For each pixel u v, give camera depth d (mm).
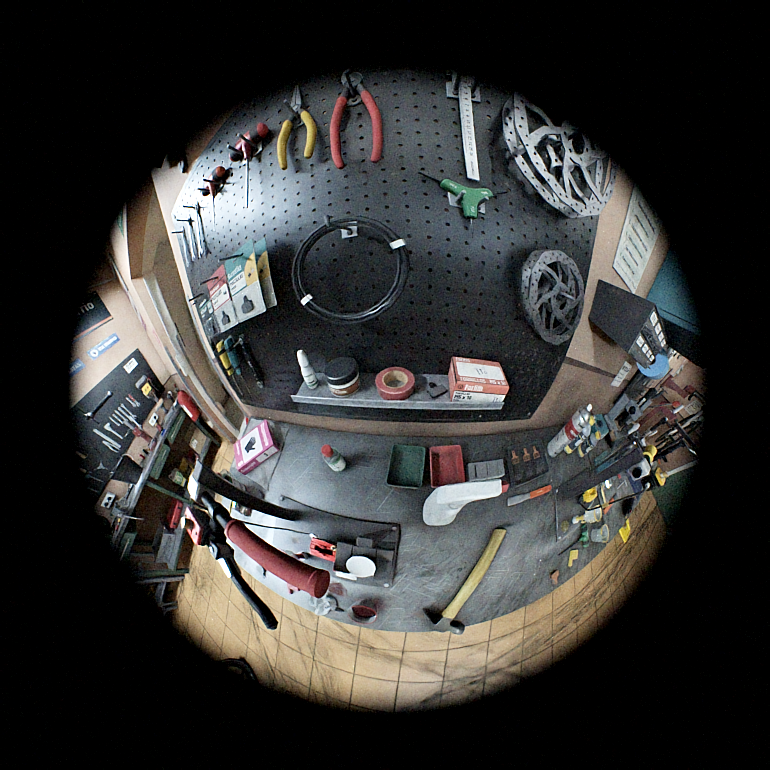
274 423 523
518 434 430
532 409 344
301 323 254
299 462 426
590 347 173
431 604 111
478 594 101
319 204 104
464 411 371
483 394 235
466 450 428
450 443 450
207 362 1412
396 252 144
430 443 458
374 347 281
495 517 270
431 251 162
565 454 311
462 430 462
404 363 297
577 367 232
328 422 499
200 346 1187
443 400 264
